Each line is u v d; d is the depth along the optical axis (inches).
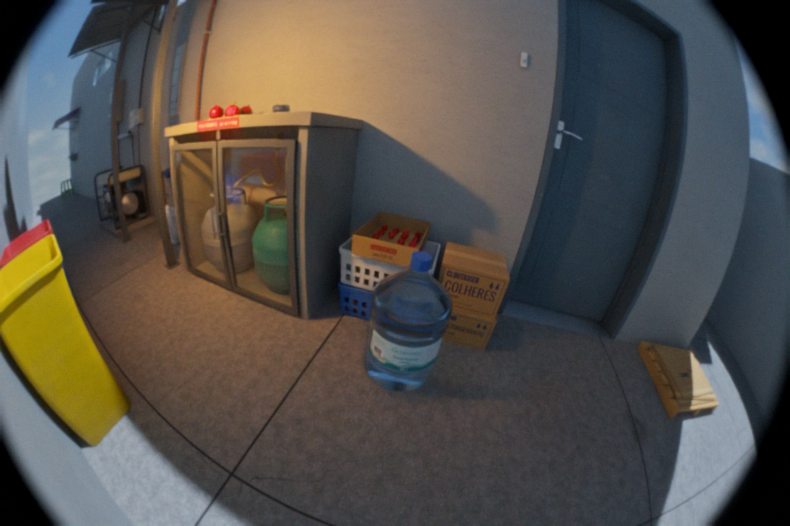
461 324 42.97
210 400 27.63
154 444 18.62
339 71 42.17
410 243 45.03
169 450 19.00
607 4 20.48
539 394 34.71
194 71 48.71
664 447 18.33
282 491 19.75
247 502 17.33
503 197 44.31
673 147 27.59
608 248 45.88
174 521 11.30
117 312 35.25
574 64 32.65
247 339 39.25
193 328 38.35
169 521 10.94
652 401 28.59
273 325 43.37
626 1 15.15
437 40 35.03
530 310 56.07
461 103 39.39
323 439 26.83
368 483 22.44
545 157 38.60
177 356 32.16
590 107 35.54
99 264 46.94
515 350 44.08
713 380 25.61
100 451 12.68
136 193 70.61
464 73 36.72
